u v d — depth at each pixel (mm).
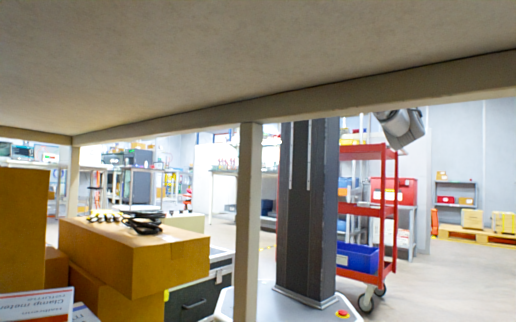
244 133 580
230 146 5539
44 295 451
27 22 319
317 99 476
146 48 375
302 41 336
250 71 437
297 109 500
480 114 6776
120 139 955
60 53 401
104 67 447
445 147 7227
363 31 306
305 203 1059
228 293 1084
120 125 953
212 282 1463
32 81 531
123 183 7270
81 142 1199
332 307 1002
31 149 4517
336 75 432
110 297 767
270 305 996
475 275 2495
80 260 877
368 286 1622
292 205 1104
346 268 1768
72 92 593
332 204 1045
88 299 789
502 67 319
